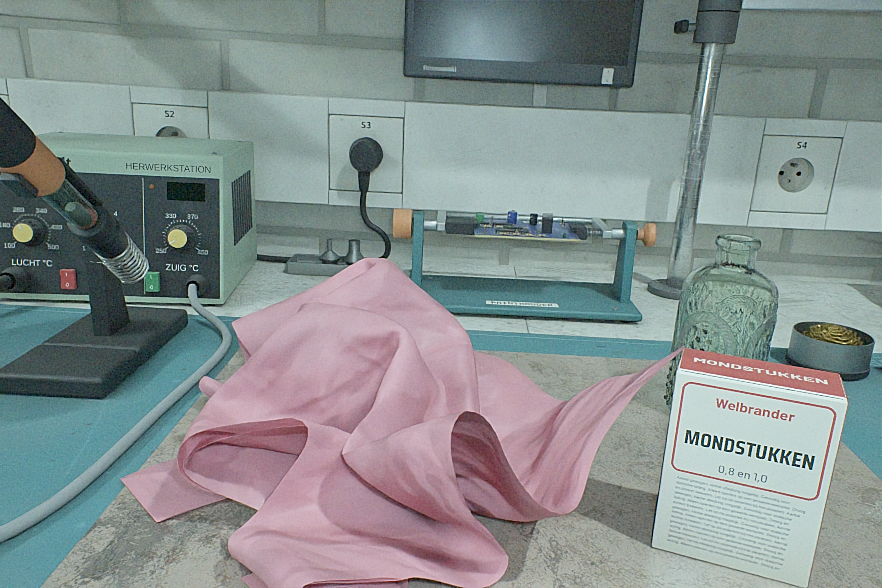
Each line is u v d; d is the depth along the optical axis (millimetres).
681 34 838
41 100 842
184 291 706
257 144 847
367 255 928
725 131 825
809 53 840
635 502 414
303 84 870
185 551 356
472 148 840
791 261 914
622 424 505
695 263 917
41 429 465
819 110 860
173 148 728
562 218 796
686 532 366
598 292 779
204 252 702
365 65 861
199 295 707
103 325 573
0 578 336
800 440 334
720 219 854
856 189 839
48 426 469
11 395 508
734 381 339
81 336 573
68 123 848
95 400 506
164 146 739
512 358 611
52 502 380
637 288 845
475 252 923
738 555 359
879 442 502
